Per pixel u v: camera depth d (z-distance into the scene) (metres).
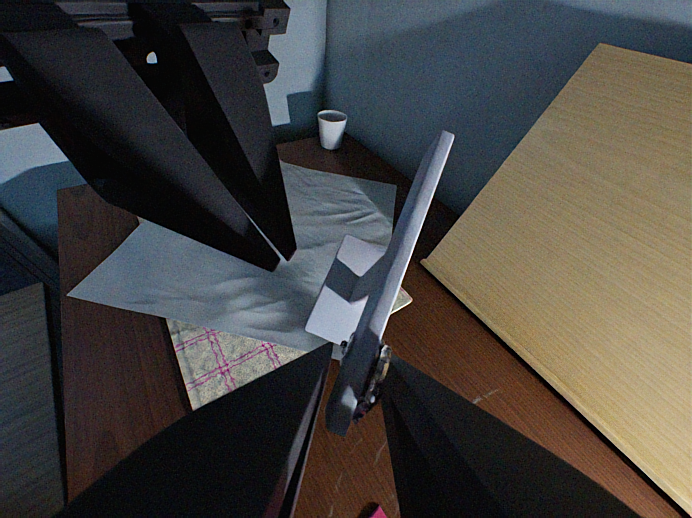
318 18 0.680
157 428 0.274
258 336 0.341
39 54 0.061
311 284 0.401
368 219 0.516
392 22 0.539
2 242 0.621
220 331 0.343
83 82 0.065
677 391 0.268
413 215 0.083
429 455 0.055
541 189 0.338
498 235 0.373
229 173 0.106
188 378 0.303
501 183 0.369
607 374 0.302
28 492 0.321
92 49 0.067
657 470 0.276
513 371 0.345
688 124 0.259
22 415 0.370
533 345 0.348
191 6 0.097
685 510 0.257
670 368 0.270
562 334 0.328
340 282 0.158
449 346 0.360
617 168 0.292
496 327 0.365
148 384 0.300
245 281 0.394
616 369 0.297
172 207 0.091
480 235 0.389
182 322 0.346
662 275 0.272
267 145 0.093
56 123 0.080
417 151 0.607
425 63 0.514
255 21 0.117
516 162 0.356
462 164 0.528
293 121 0.821
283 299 0.380
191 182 0.077
